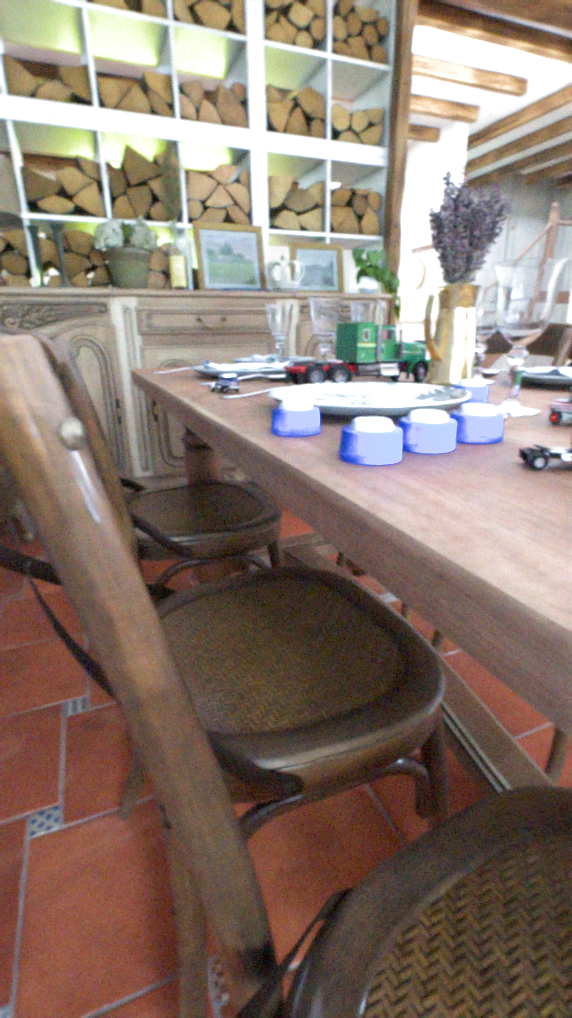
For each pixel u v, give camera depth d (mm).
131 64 3782
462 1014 318
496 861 413
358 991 330
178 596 830
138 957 741
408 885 393
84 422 914
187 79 4016
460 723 923
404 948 355
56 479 208
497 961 345
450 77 3815
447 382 847
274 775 508
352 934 361
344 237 2784
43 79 3761
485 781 830
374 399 729
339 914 374
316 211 2705
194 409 739
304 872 855
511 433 517
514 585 209
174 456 2347
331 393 773
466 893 389
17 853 893
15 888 836
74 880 847
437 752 644
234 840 286
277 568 924
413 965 345
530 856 416
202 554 1096
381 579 297
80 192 2269
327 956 349
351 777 549
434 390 734
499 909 377
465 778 1030
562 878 398
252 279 2556
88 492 217
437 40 3522
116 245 2205
